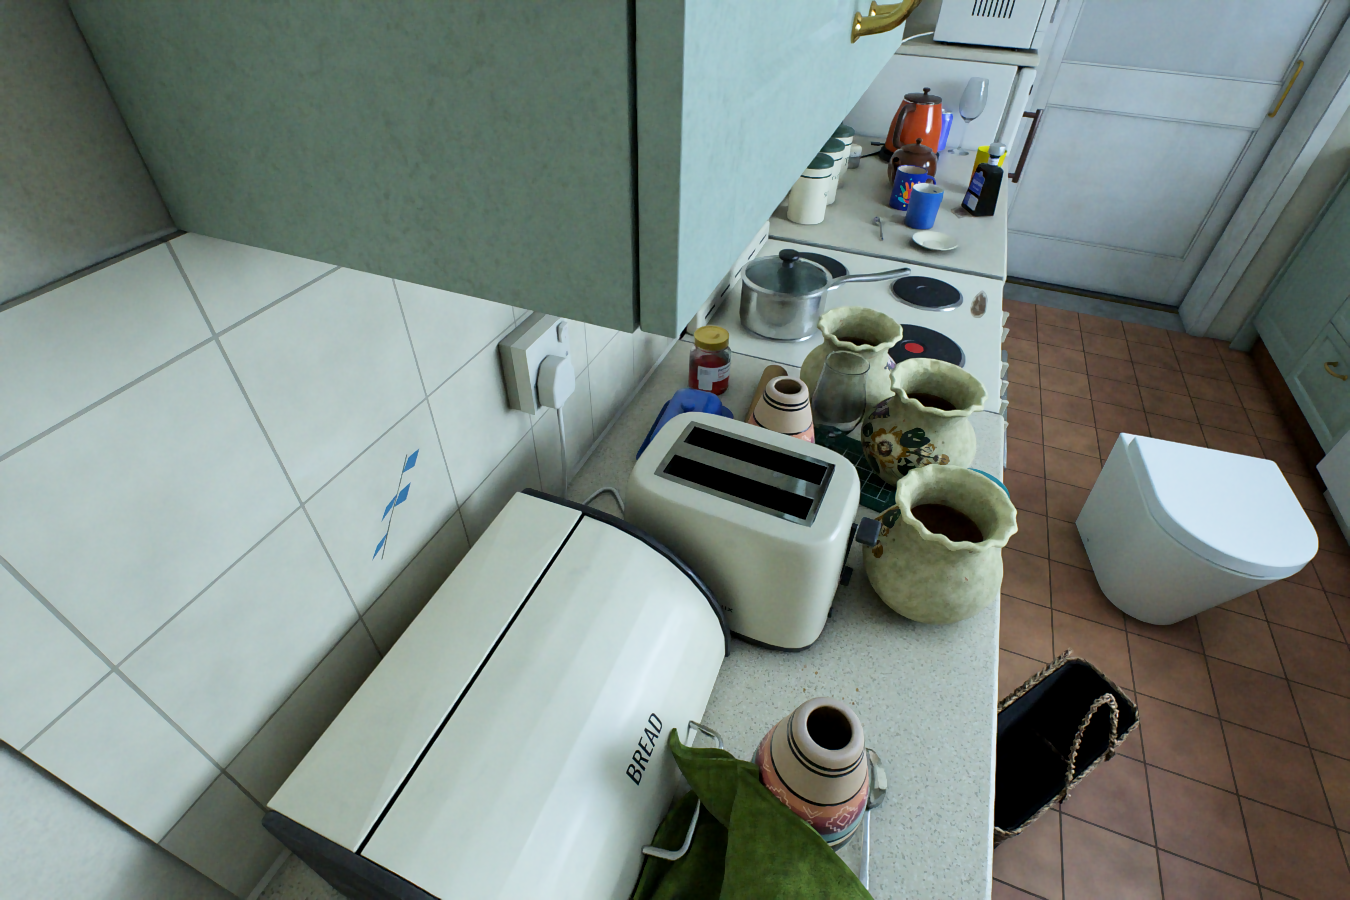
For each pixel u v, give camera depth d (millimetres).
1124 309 3257
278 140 294
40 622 345
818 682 719
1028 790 1481
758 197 348
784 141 370
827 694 708
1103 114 2922
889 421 893
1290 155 2574
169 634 419
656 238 253
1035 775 1507
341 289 477
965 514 754
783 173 390
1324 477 2145
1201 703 1656
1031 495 2228
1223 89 2700
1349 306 2265
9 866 369
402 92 254
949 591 698
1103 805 1466
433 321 583
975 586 700
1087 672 1417
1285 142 2638
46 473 330
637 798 544
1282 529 1536
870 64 621
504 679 531
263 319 424
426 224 291
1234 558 1477
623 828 524
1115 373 2808
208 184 331
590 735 529
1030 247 3371
